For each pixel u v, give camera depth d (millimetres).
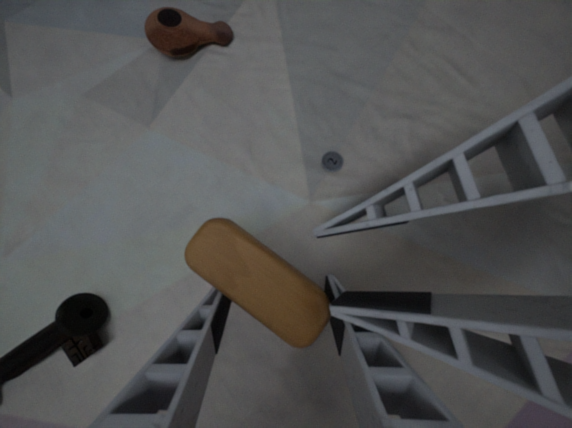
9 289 193
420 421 61
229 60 242
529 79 225
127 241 199
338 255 191
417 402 72
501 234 191
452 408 164
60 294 190
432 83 228
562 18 241
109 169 216
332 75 233
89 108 232
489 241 190
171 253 196
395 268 187
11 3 269
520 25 241
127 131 225
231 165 213
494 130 56
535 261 186
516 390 53
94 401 172
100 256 197
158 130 224
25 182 215
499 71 228
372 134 217
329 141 216
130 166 216
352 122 220
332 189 205
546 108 55
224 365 174
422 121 218
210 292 114
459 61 233
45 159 220
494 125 56
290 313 110
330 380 170
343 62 237
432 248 190
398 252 190
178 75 239
